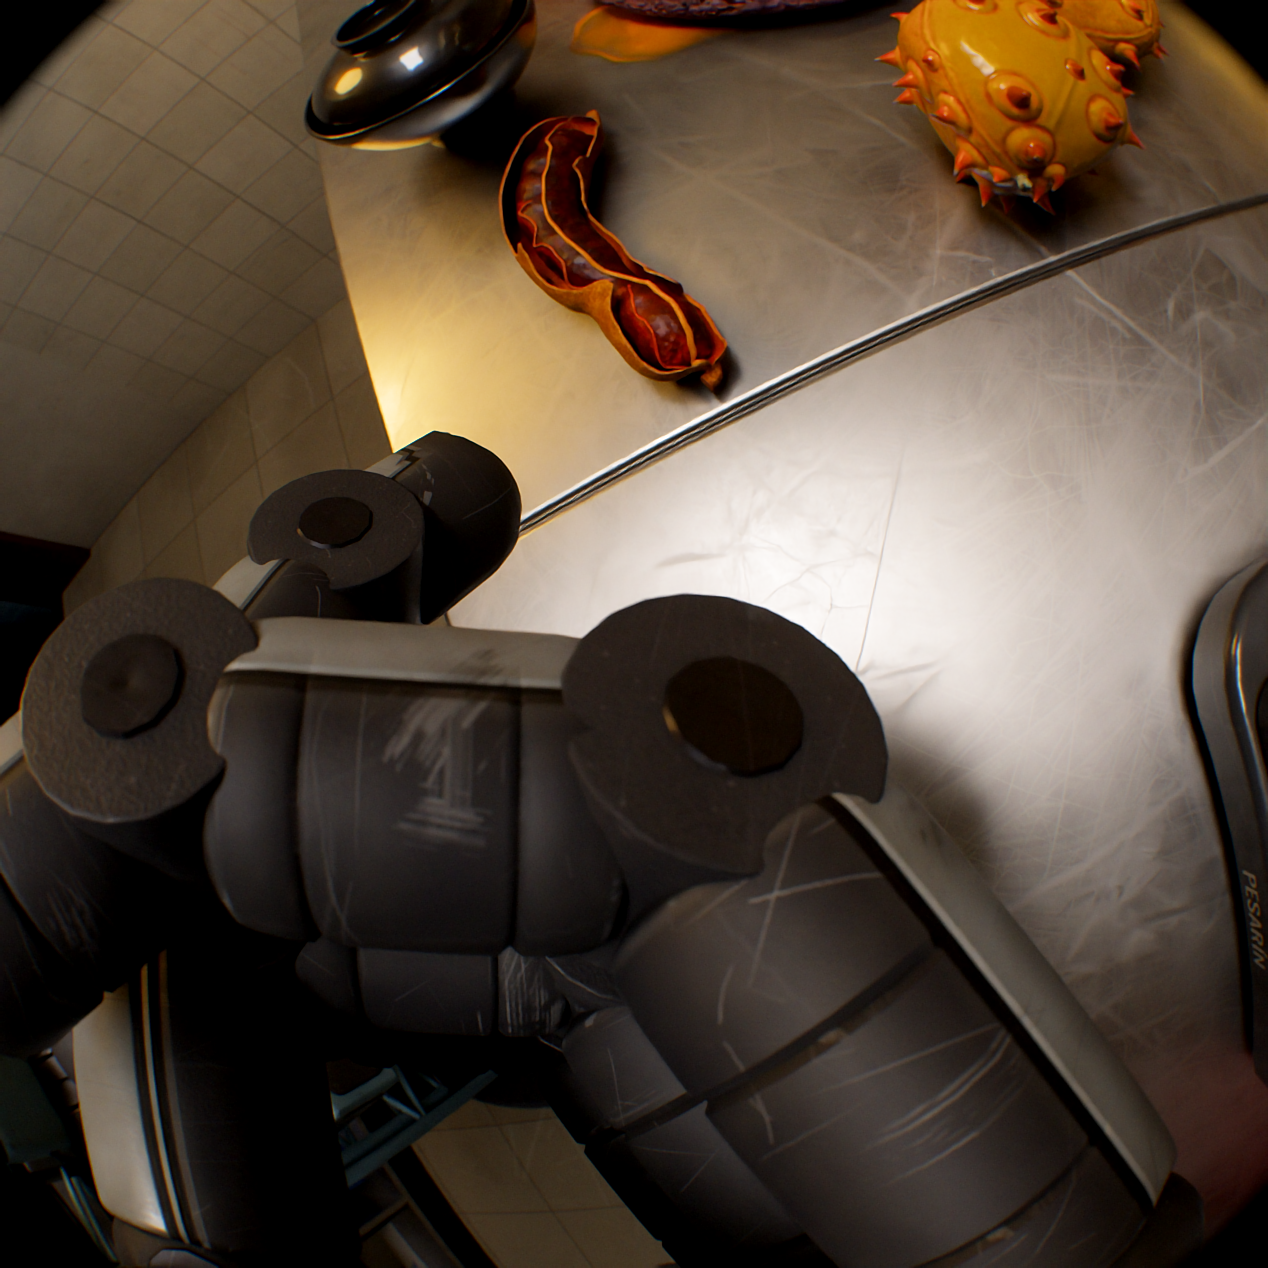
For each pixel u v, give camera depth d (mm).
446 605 111
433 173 286
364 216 297
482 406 262
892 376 218
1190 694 181
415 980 63
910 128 220
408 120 224
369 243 293
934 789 206
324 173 314
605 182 256
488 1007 65
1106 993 180
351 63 209
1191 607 183
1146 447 190
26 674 1886
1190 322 183
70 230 804
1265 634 137
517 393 258
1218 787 174
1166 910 176
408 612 101
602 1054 64
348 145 238
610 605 241
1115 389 194
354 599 90
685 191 245
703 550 233
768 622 57
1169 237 185
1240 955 162
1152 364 189
